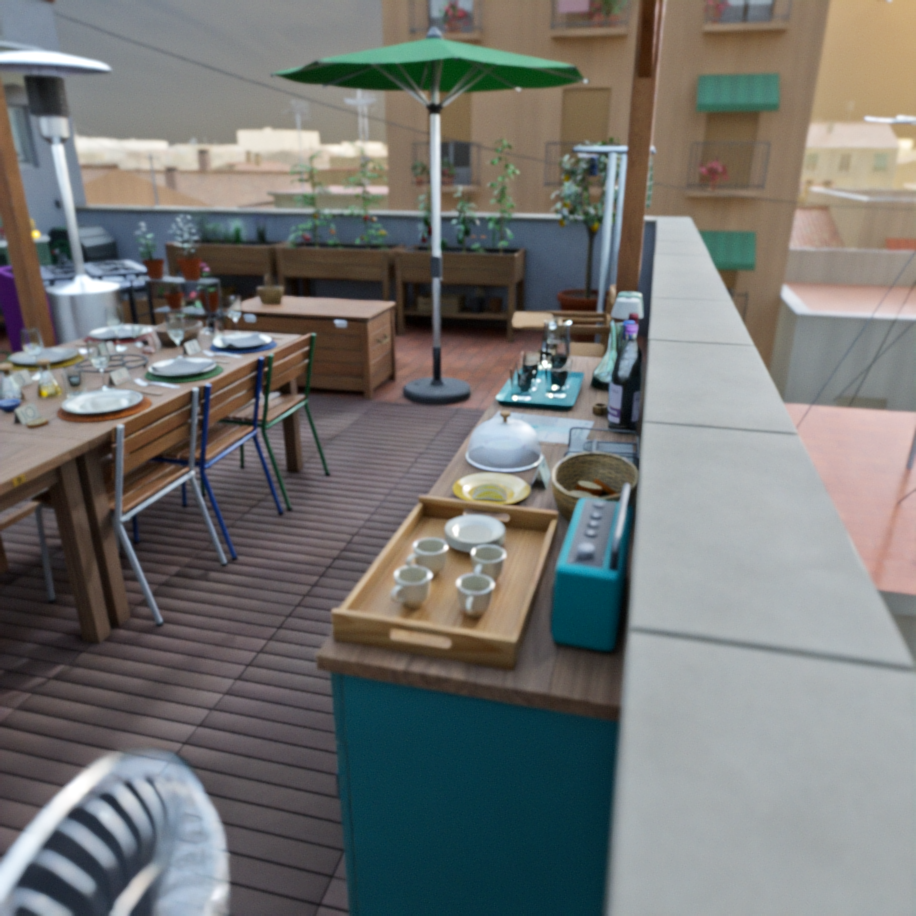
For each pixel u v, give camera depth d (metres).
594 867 1.208
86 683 2.434
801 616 0.887
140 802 0.604
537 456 1.950
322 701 2.358
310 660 2.553
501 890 1.280
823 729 0.712
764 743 0.694
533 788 1.178
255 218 7.532
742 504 1.175
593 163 5.650
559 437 2.083
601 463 1.757
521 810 1.201
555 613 1.165
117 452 2.484
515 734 1.147
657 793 0.639
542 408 2.322
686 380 1.837
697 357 2.051
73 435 2.456
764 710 0.736
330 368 5.295
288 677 2.467
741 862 0.577
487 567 1.313
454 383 5.457
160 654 2.578
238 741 2.195
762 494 1.210
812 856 0.582
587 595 1.135
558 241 7.125
